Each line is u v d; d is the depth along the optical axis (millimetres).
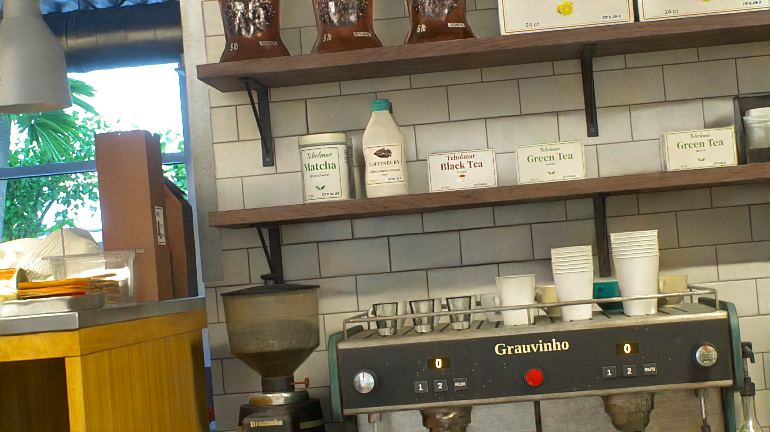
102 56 6194
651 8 3092
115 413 2596
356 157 3367
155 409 2870
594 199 3261
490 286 3334
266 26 3173
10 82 3099
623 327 2780
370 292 3357
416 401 2809
